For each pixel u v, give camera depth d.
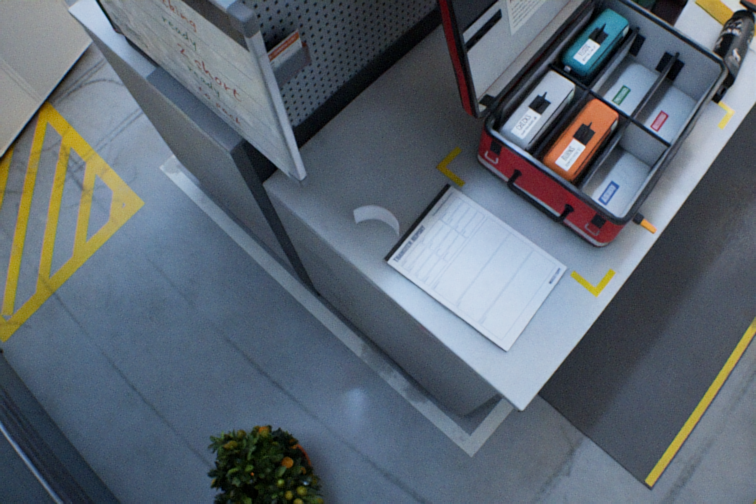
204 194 2.198
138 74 1.322
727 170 2.217
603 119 1.102
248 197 1.498
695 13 1.366
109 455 1.882
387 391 1.956
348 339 2.014
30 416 1.794
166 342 2.012
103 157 2.261
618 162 1.208
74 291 2.075
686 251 2.104
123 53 1.334
